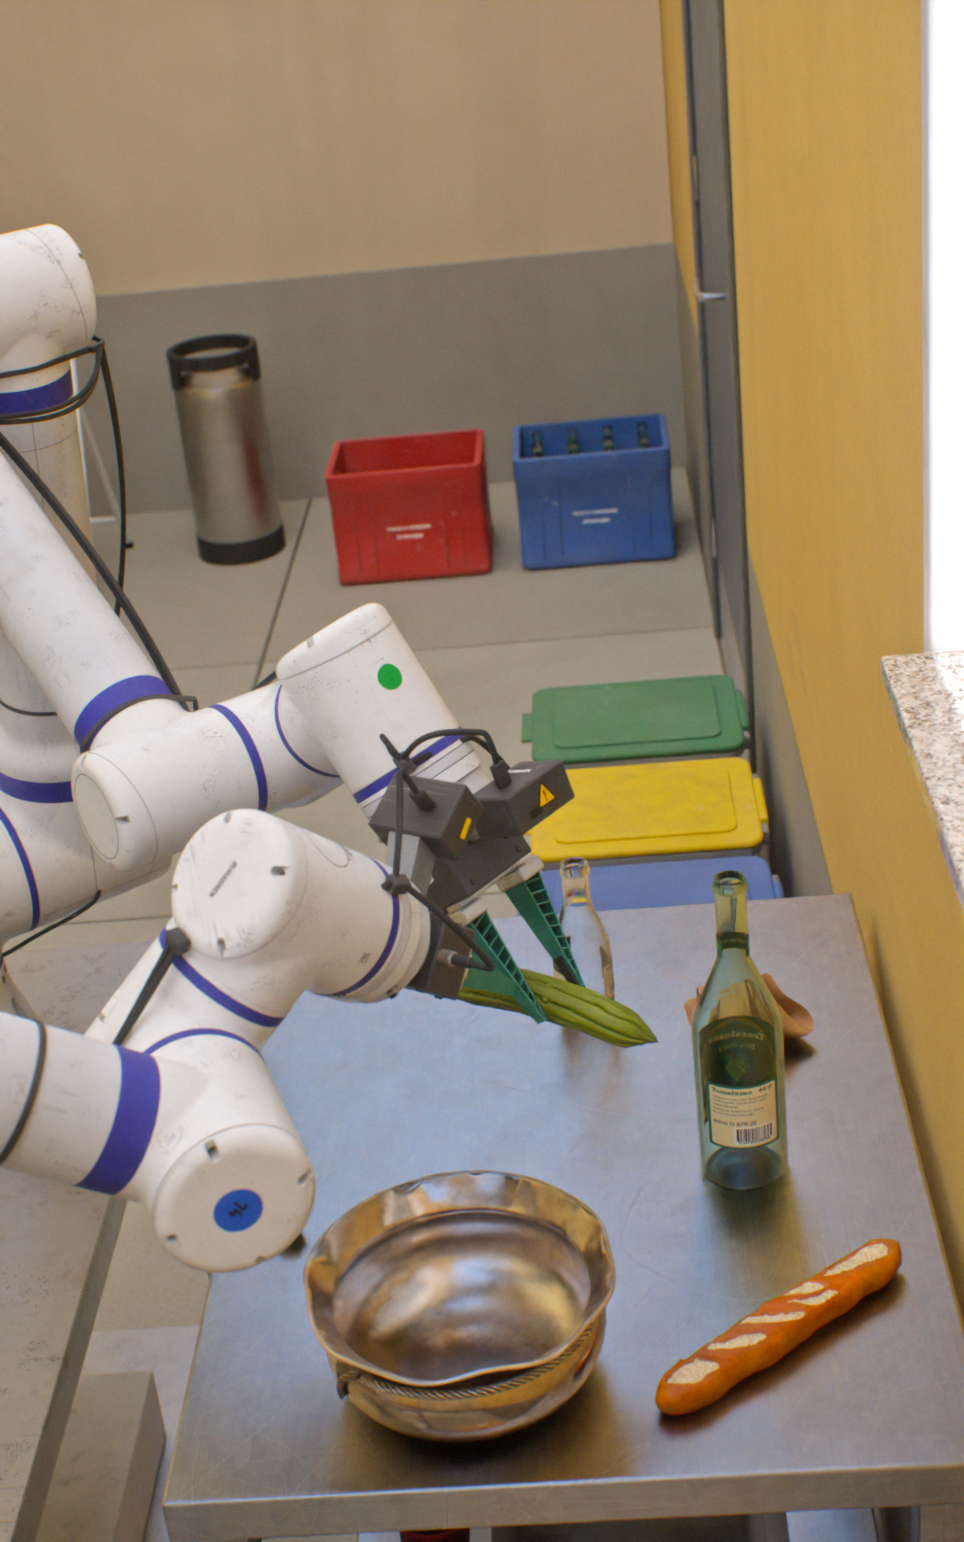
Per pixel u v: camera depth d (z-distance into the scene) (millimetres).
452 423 6055
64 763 2196
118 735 1665
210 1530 1532
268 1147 1233
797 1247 1704
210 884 1355
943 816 1448
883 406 1828
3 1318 1923
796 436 2653
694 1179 1796
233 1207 1240
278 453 6111
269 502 5710
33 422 1930
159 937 1390
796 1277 1672
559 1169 1826
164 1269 3094
